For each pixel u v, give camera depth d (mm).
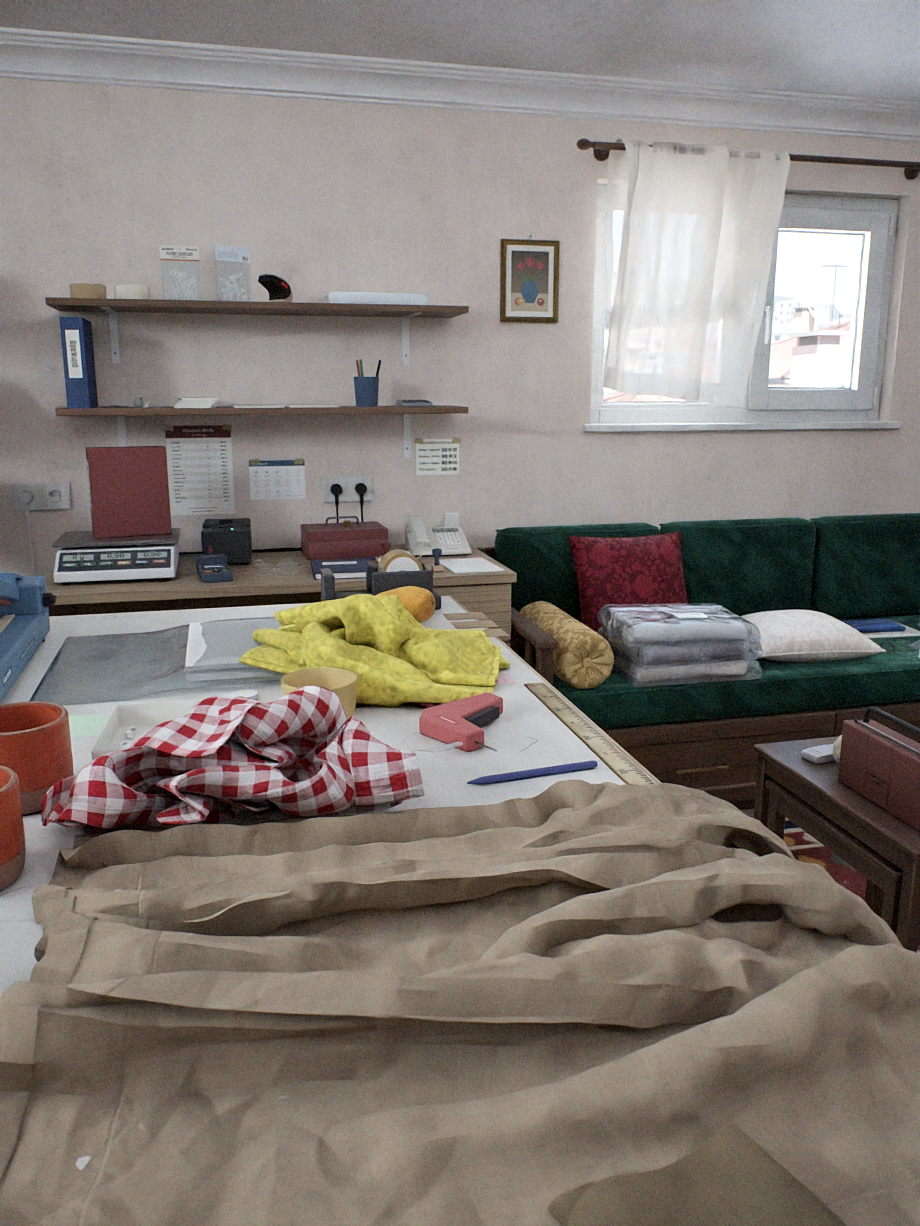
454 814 832
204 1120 515
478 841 820
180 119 2876
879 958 580
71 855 763
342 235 3057
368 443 3219
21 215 2831
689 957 597
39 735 873
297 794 833
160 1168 487
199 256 2970
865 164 3326
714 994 573
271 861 788
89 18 2614
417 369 3205
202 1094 535
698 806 831
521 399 3312
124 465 2733
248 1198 462
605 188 3285
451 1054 555
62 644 1478
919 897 1656
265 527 3198
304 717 902
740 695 2864
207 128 2899
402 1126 497
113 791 792
